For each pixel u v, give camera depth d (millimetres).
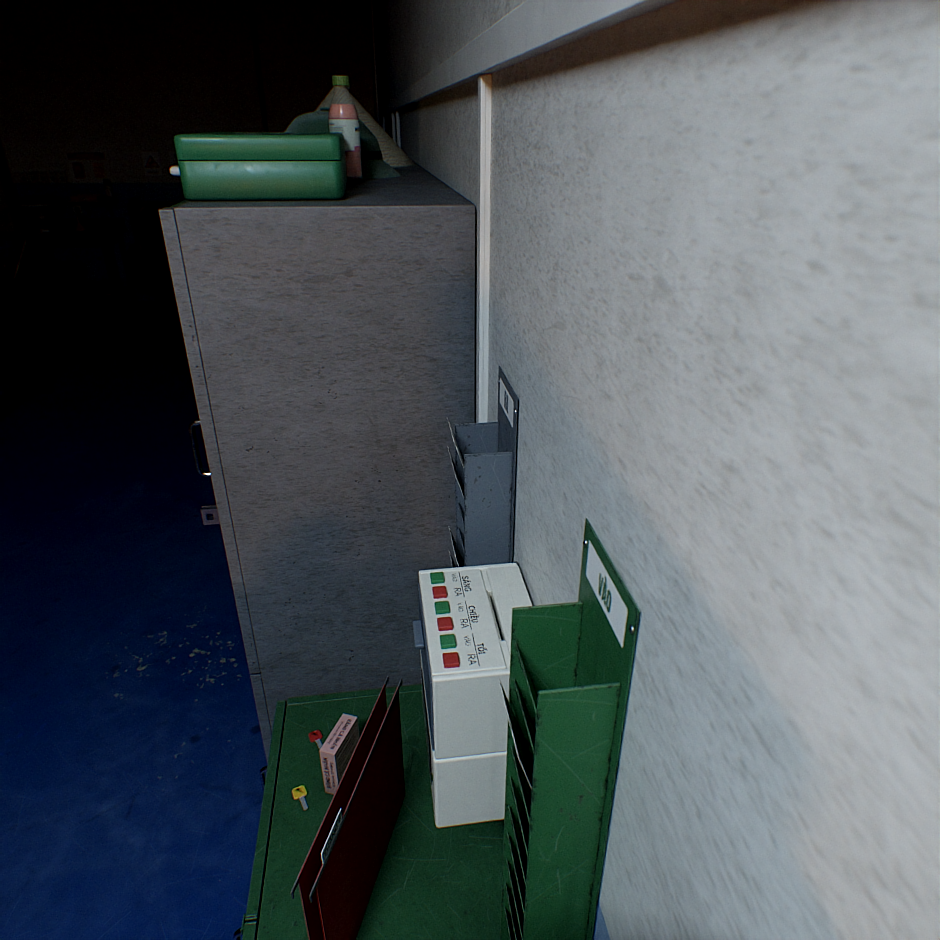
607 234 473
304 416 1126
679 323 371
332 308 1053
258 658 1340
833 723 261
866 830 246
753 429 304
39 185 7564
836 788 262
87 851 2025
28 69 7079
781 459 284
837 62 236
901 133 210
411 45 2032
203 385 1078
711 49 319
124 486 4055
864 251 229
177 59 7226
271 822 1161
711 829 372
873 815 242
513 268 792
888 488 225
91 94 7255
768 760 309
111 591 3147
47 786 2222
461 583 810
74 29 6985
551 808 546
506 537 900
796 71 258
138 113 7394
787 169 267
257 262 1007
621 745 515
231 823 2108
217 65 7302
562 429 624
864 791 246
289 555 1243
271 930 965
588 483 555
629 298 441
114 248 7962
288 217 985
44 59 7061
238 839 2061
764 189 284
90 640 2849
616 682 503
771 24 271
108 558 3385
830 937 272
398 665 1401
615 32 435
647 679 452
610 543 510
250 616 1292
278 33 7252
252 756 2331
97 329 7120
